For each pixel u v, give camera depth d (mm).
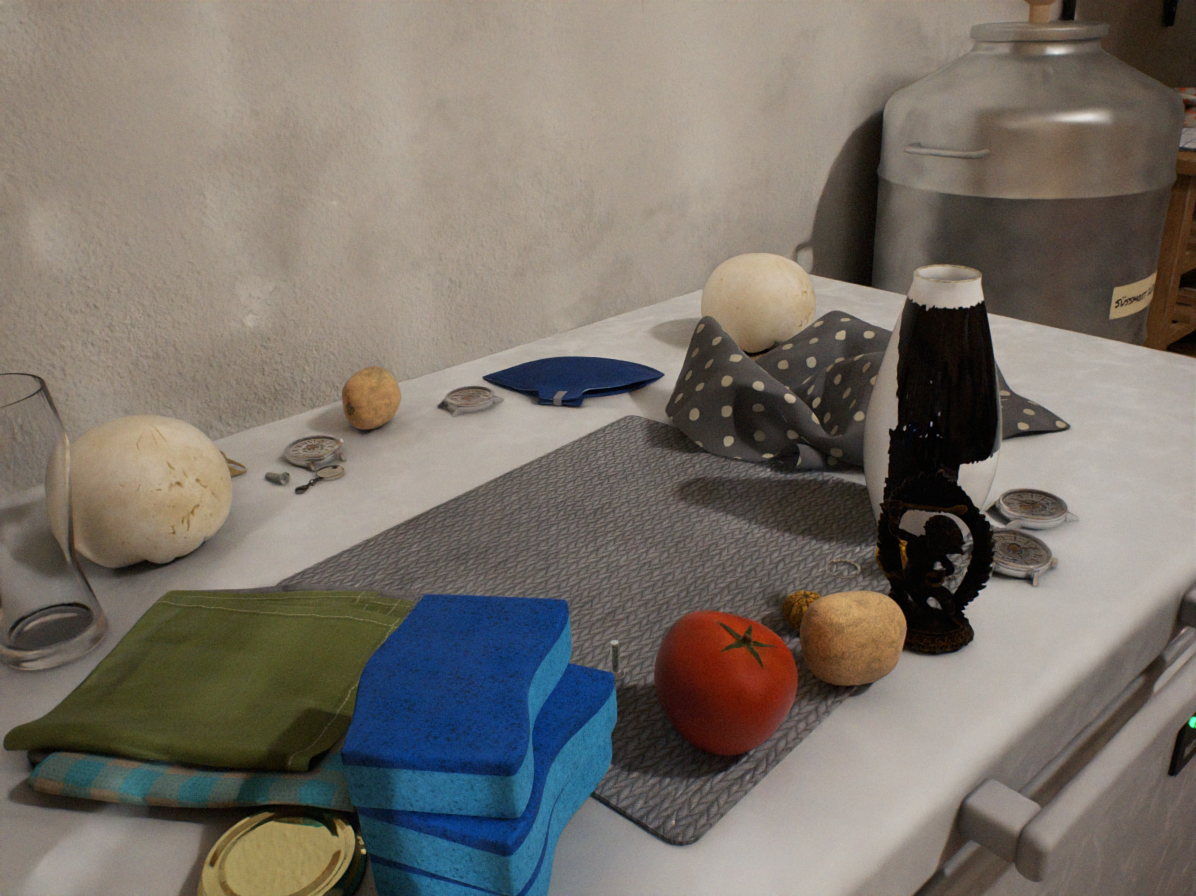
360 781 365
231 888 396
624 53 1112
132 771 451
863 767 455
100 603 605
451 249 1035
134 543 612
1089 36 1192
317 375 983
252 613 566
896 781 447
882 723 481
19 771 476
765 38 1246
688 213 1239
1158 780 700
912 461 590
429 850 370
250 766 447
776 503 677
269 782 436
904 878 440
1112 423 774
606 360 918
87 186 798
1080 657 524
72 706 498
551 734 401
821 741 472
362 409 799
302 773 444
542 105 1061
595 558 623
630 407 843
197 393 907
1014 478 700
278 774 444
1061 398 822
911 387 581
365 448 790
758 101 1267
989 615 556
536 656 404
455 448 783
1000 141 1162
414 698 384
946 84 1235
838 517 656
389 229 982
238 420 940
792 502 677
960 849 481
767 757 460
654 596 582
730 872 406
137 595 611
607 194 1156
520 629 419
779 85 1282
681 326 1028
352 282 977
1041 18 1238
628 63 1117
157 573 633
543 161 1078
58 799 458
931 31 1454
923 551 521
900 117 1261
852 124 1398
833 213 1430
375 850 383
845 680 488
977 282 567
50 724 470
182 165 845
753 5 1215
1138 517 645
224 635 547
